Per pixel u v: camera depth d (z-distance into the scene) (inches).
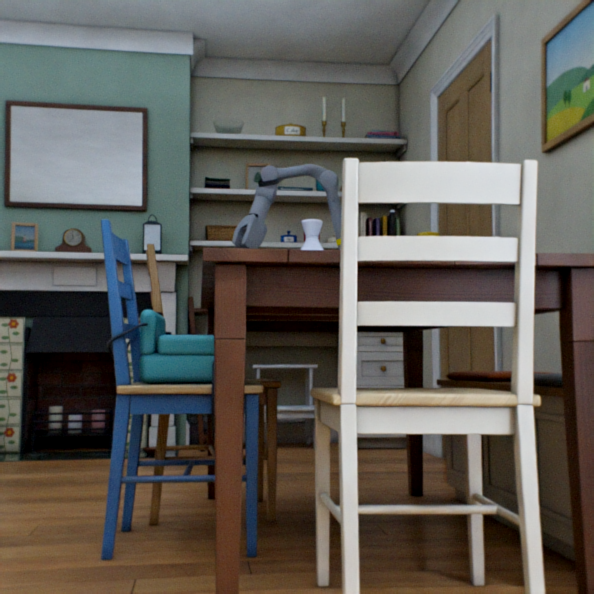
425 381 185.12
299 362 204.73
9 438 181.16
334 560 82.64
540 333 124.17
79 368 196.22
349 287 60.44
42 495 124.02
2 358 182.35
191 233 204.25
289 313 80.42
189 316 183.78
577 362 69.70
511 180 61.29
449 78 169.77
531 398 61.81
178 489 128.21
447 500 119.11
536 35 128.28
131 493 97.05
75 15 182.55
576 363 69.69
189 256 203.72
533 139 128.05
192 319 183.74
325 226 208.36
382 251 60.61
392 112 212.85
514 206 134.85
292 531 96.48
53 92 189.05
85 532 96.73
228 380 66.23
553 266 69.64
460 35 164.79
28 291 183.83
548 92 122.13
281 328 122.08
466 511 67.59
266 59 206.30
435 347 175.72
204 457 102.16
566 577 78.02
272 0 173.91
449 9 170.95
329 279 69.14
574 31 114.68
